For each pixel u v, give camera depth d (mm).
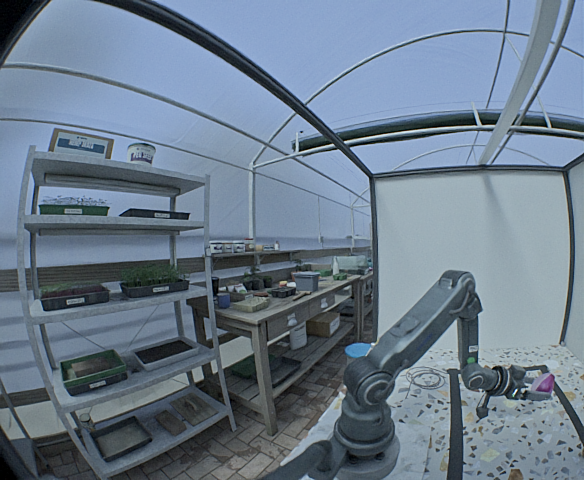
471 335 356
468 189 742
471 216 743
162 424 852
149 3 102
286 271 2488
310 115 436
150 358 911
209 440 1028
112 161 656
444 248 801
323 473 234
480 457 248
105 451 489
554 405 265
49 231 508
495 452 241
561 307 535
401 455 317
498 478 172
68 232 599
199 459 843
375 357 326
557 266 554
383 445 278
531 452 183
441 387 549
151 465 668
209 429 1135
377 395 281
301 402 1542
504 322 675
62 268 703
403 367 294
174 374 889
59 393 397
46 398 416
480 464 230
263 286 2093
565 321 507
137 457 567
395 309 900
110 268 985
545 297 582
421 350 309
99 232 747
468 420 376
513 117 345
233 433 1136
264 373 1142
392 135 1502
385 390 281
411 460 296
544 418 249
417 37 1284
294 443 1090
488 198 704
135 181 894
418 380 615
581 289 434
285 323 1330
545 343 564
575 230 484
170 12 131
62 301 500
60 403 351
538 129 938
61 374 448
